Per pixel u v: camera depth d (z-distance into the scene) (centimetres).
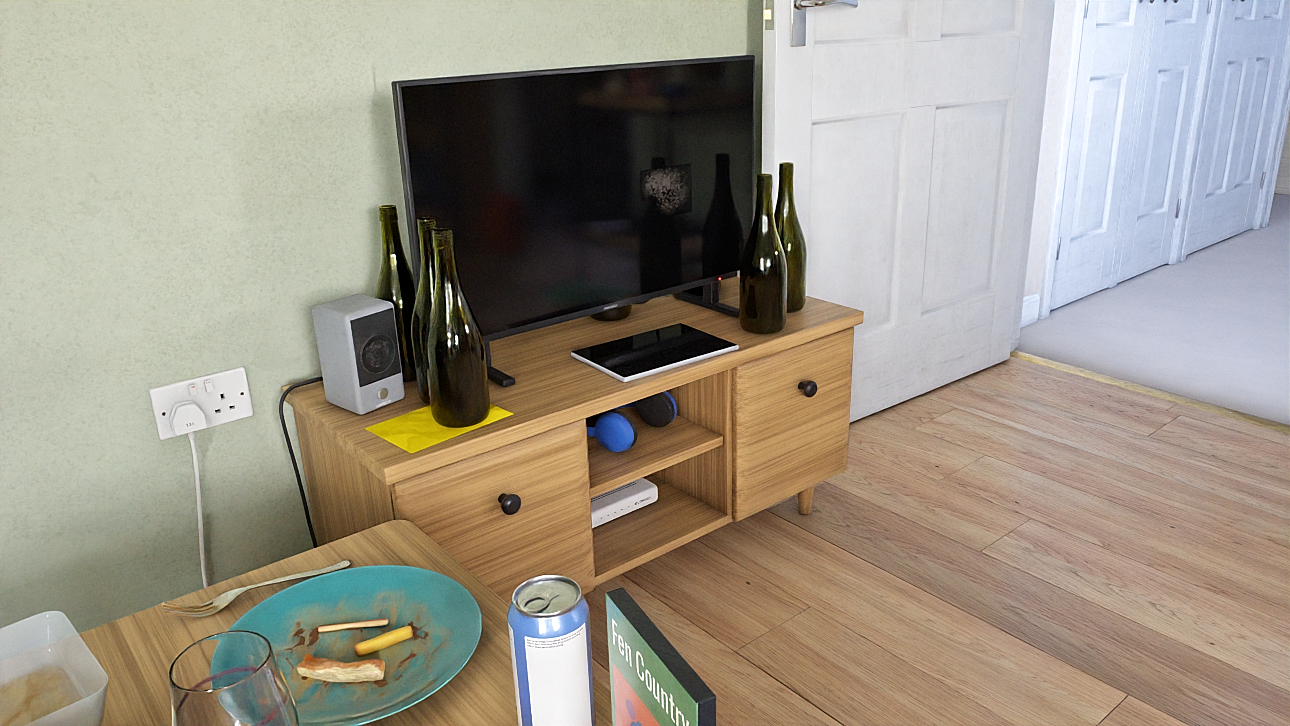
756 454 175.3
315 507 161.1
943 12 223.7
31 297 130.9
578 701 76.2
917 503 203.4
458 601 97.1
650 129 166.2
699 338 169.2
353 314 138.1
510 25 167.4
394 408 145.2
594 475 159.3
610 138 161.2
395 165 160.4
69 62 126.7
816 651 157.7
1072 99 294.4
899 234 234.3
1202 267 372.7
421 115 138.5
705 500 181.7
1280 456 218.4
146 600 151.9
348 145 154.4
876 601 170.5
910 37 218.1
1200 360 277.7
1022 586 173.3
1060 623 162.6
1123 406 248.1
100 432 141.1
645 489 180.8
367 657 90.7
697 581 178.1
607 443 166.3
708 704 57.7
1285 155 501.4
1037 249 306.9
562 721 76.0
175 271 142.3
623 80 159.8
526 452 141.0
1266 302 328.3
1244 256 386.9
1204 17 344.1
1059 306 326.8
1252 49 380.1
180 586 154.9
